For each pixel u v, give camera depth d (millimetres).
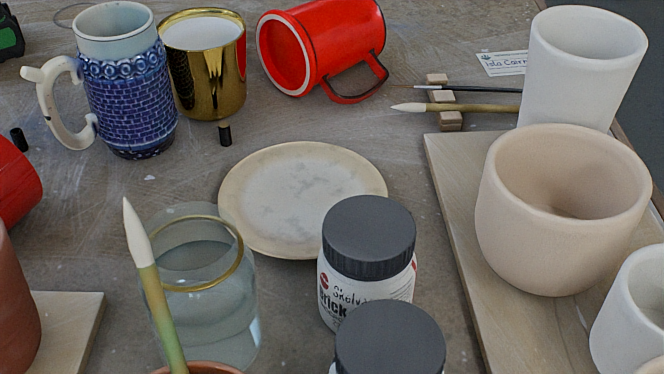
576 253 453
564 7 558
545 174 549
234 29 674
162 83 600
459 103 711
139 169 630
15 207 534
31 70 542
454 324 500
